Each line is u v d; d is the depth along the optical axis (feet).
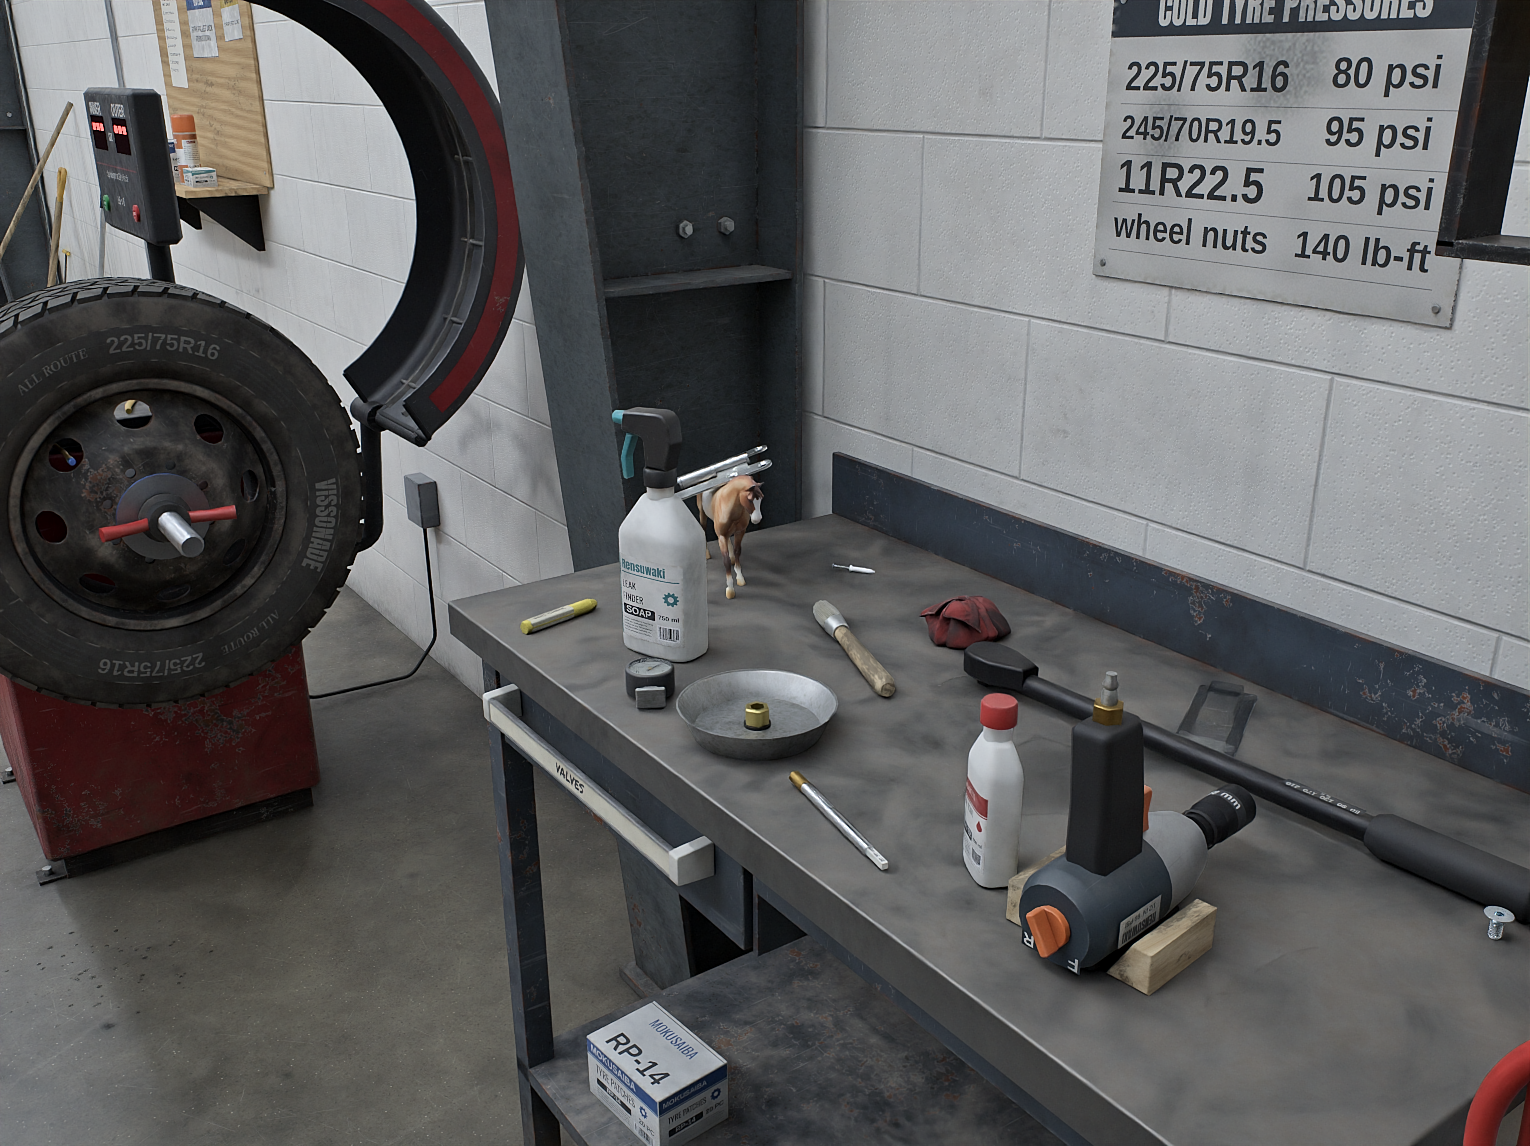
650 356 6.322
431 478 11.187
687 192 6.185
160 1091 6.975
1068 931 3.051
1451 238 2.555
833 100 6.020
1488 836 3.685
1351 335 4.227
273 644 8.185
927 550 5.873
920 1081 5.964
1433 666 4.050
